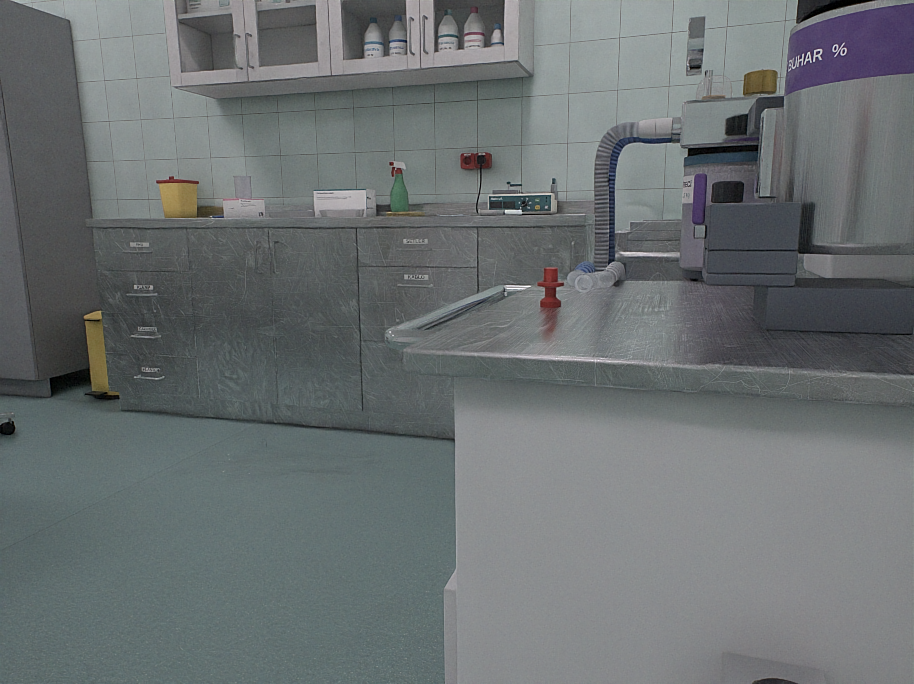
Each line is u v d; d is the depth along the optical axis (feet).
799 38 1.747
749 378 1.378
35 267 11.218
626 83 9.188
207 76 9.979
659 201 9.302
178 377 10.103
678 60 8.953
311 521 6.692
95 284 12.356
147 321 10.105
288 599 5.339
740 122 3.101
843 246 1.691
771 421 1.426
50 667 4.617
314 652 4.692
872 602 1.426
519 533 1.642
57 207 11.564
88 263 12.195
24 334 11.215
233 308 9.614
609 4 9.097
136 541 6.351
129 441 9.210
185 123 11.369
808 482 1.424
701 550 1.514
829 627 1.460
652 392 1.490
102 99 11.783
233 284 9.549
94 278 12.330
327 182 10.763
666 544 1.536
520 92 9.628
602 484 1.558
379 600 5.303
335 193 9.753
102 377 11.327
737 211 1.769
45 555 6.133
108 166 11.978
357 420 9.527
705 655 1.551
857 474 1.393
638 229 4.675
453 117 9.978
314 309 9.223
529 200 8.972
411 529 6.490
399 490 7.417
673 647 1.571
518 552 1.651
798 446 1.418
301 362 9.422
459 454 1.656
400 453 8.580
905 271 2.349
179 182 10.815
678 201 9.229
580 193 9.602
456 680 1.851
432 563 5.852
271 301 9.407
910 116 1.596
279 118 10.833
